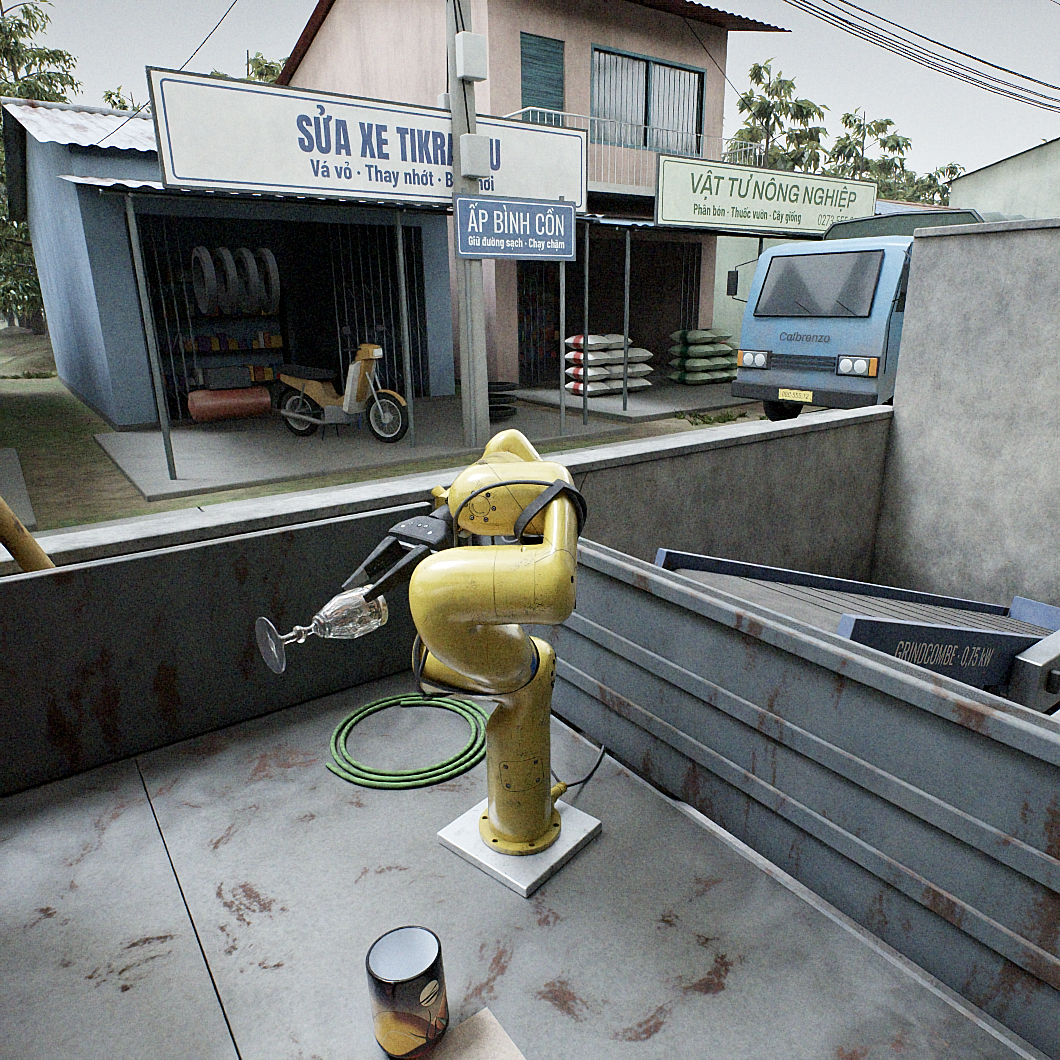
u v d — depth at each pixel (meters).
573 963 0.930
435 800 1.236
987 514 3.310
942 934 0.879
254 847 1.135
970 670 1.789
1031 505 3.159
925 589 3.604
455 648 0.790
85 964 0.938
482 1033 0.839
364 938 0.971
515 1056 0.813
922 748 0.857
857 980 0.902
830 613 1.686
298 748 1.385
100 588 1.269
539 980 0.908
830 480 3.416
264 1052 0.825
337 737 1.419
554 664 1.044
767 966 0.922
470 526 0.846
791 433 3.148
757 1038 0.833
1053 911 0.771
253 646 1.449
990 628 2.335
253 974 0.921
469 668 0.808
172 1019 0.864
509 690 0.939
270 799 1.244
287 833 1.164
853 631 1.425
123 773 1.319
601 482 2.608
